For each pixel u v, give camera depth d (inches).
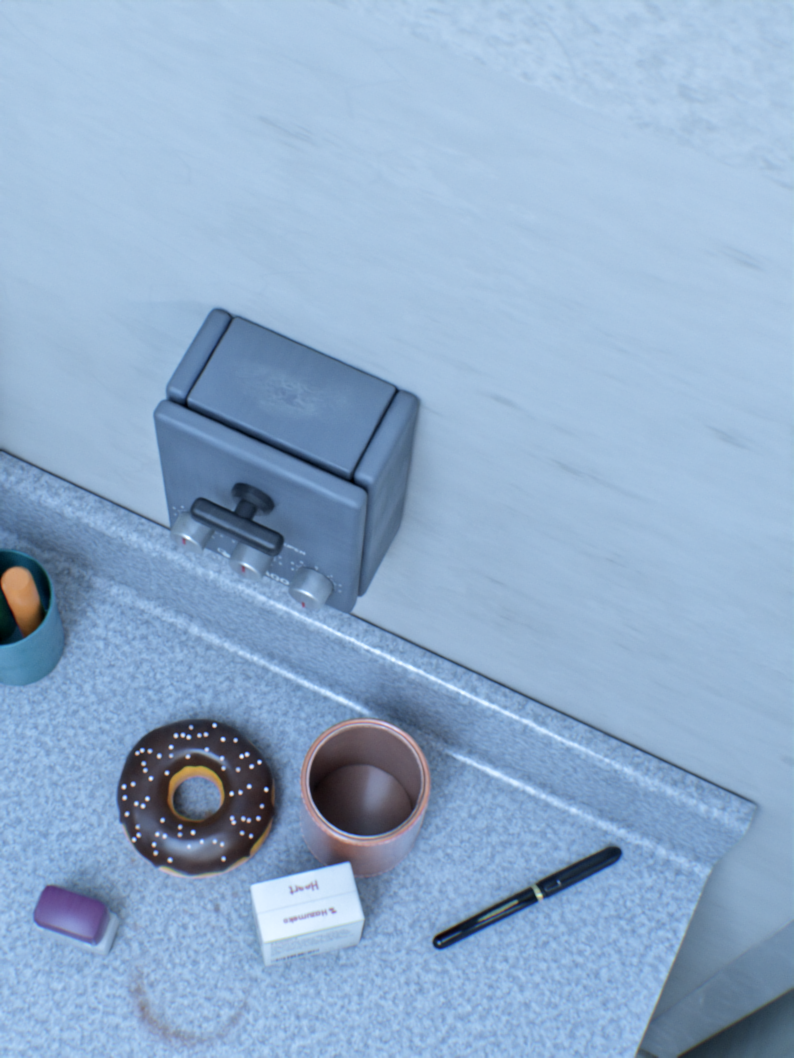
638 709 43.53
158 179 32.15
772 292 26.56
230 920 47.77
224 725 48.48
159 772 47.68
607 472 33.80
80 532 48.85
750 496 32.07
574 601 39.72
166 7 27.48
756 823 46.59
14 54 30.75
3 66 31.26
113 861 48.35
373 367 34.55
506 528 38.07
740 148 24.12
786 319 26.97
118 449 44.73
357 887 48.13
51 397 43.80
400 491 37.61
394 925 47.76
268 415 34.33
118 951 47.44
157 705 50.02
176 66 28.75
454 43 25.01
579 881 47.91
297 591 37.32
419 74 25.99
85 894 45.84
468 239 29.13
